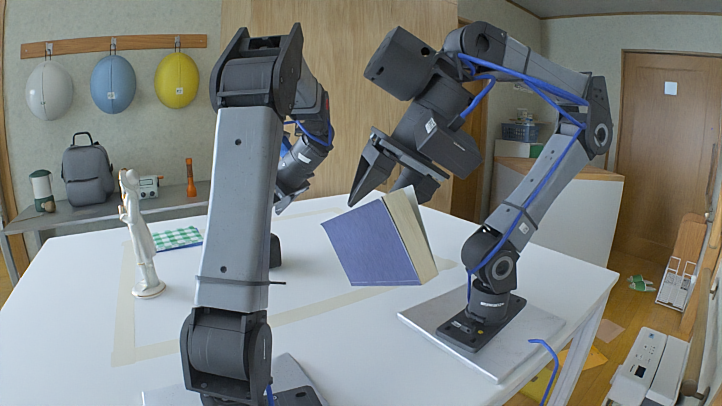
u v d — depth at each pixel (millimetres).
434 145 334
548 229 1974
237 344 265
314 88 509
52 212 1041
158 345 444
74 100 1187
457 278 699
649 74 2399
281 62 321
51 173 1076
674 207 2378
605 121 448
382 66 368
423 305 578
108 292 568
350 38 1357
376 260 437
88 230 1334
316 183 1416
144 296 566
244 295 281
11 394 268
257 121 315
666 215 2451
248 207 309
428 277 383
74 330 434
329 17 1280
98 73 1128
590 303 562
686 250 1956
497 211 504
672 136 2321
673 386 622
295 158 621
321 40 1285
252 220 305
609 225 1952
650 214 2589
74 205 1117
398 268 402
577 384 1352
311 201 1282
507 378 402
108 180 1224
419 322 528
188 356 274
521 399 1324
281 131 355
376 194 1399
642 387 659
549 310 556
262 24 1135
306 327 530
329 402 374
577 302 572
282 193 624
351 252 486
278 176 643
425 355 464
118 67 1171
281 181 643
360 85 1437
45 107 1022
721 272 767
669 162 2379
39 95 985
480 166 2981
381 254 422
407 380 414
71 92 1152
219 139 317
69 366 355
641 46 2366
